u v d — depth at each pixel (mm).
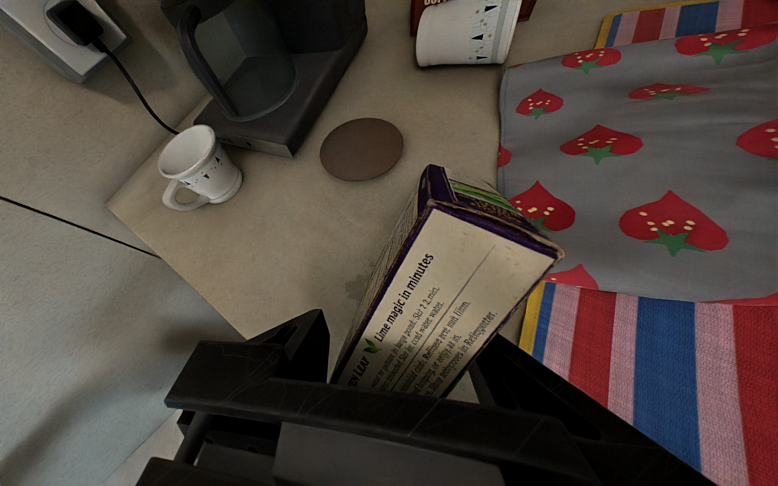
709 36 205
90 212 433
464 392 161
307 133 330
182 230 334
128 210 405
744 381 133
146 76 441
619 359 147
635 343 148
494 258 60
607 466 56
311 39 359
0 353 401
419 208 72
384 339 78
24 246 383
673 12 244
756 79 179
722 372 136
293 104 324
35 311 417
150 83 449
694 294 142
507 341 81
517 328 168
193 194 366
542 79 241
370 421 52
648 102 189
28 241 385
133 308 547
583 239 168
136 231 369
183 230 333
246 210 310
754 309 143
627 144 179
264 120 330
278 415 58
